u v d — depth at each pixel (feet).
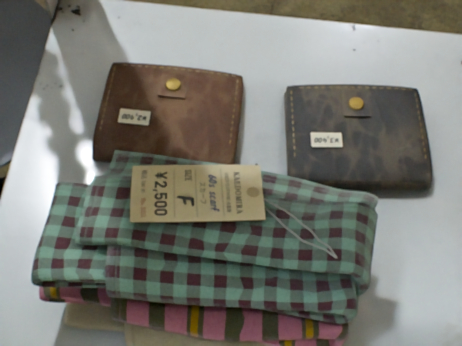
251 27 2.206
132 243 1.523
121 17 2.209
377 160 1.919
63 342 1.714
